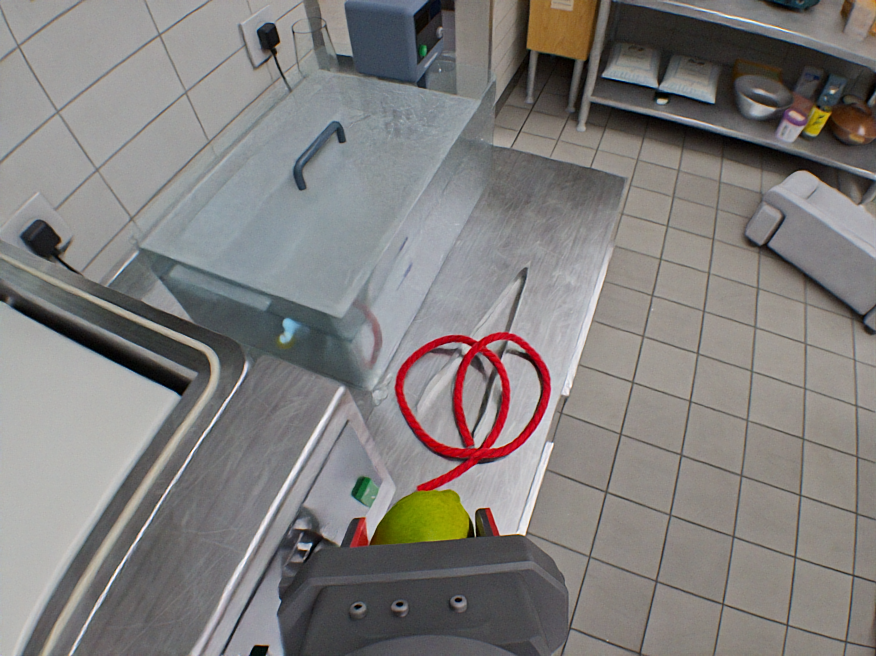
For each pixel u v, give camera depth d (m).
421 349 0.687
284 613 0.184
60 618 0.251
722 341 1.734
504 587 0.178
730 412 1.582
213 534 0.285
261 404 0.332
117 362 0.449
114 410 0.386
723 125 2.126
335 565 0.193
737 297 1.840
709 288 1.866
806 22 1.721
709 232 2.029
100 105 0.612
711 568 1.321
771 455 1.496
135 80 0.649
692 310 1.811
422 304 0.745
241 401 0.334
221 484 0.302
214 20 0.739
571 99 2.453
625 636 1.237
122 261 0.717
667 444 1.530
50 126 0.555
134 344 0.364
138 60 0.641
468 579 0.185
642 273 1.912
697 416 1.579
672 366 1.683
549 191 0.878
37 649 0.242
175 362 0.353
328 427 0.329
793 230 1.772
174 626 0.256
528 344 0.683
